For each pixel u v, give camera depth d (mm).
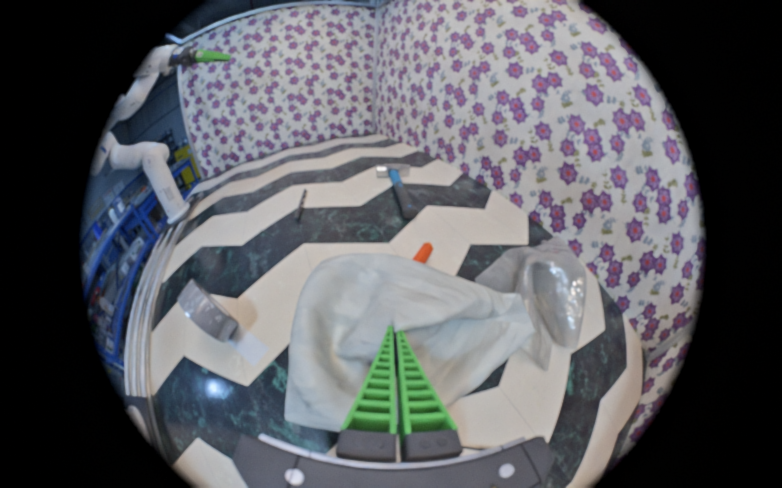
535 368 181
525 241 382
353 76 793
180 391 89
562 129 268
